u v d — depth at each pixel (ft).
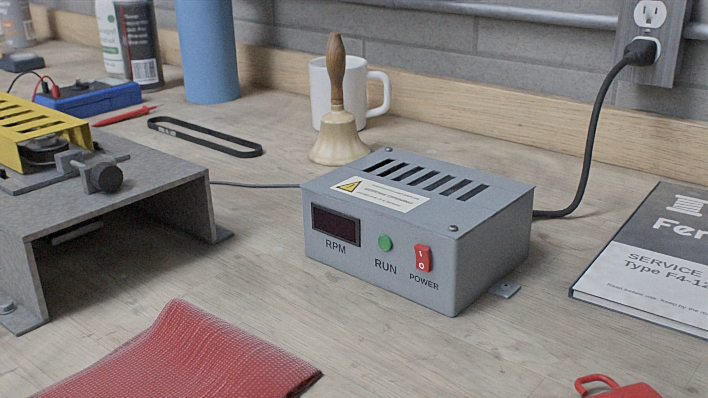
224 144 3.121
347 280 2.014
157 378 1.590
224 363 1.598
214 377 1.572
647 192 2.543
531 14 2.825
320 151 2.880
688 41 2.535
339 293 1.950
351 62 3.305
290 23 3.848
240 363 1.586
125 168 2.143
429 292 1.846
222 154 3.003
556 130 2.908
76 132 2.239
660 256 2.041
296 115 3.501
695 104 2.589
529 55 2.967
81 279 2.050
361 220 1.927
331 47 2.749
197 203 2.205
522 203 1.971
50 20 5.474
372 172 2.132
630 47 2.415
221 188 2.658
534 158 2.883
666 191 2.470
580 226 2.301
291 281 2.015
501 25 3.007
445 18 3.181
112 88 3.613
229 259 2.143
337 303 1.903
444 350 1.700
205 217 2.201
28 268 1.768
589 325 1.784
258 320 1.836
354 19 3.537
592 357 1.663
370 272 1.974
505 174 2.729
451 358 1.671
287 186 2.648
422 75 3.276
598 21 2.655
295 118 3.455
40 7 5.524
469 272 1.824
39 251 2.217
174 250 2.205
